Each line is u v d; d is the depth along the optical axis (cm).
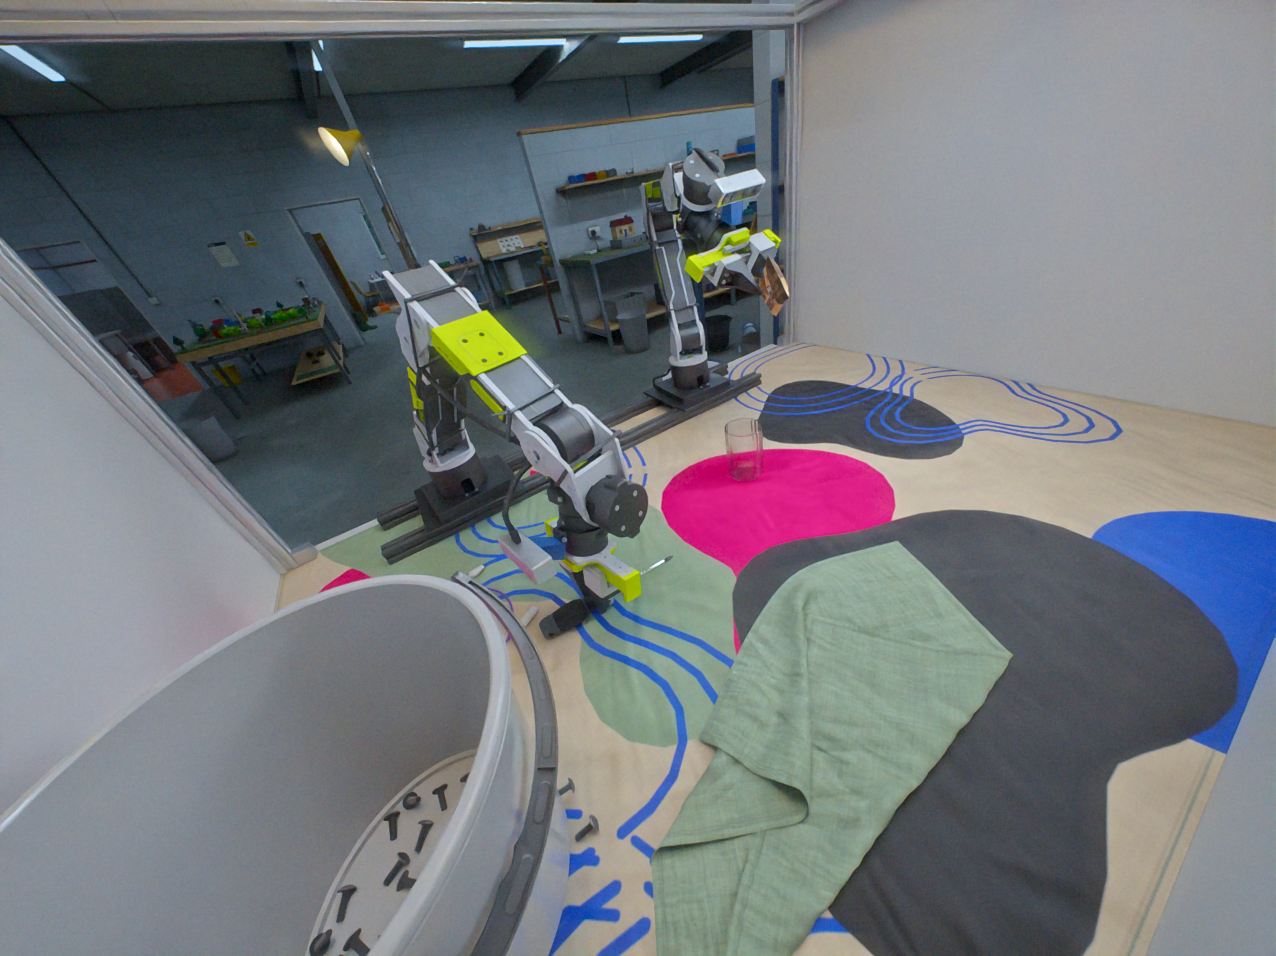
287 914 33.3
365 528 85.8
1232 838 26.8
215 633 54.4
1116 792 34.0
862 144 93.4
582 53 630.2
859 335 113.8
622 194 462.6
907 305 100.4
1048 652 43.5
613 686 48.5
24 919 22.0
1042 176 73.1
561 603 60.1
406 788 42.4
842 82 91.3
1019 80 70.5
